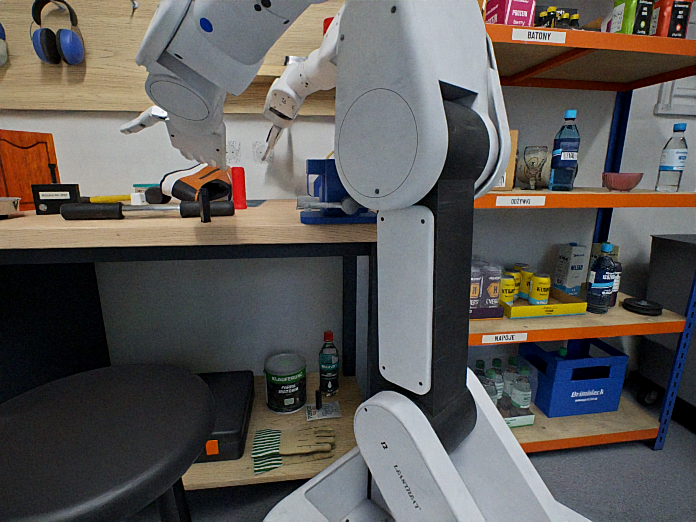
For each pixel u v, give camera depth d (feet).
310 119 4.350
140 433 1.495
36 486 1.236
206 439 1.583
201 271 4.600
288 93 3.107
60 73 3.801
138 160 4.200
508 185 3.673
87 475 1.287
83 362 4.024
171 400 1.717
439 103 1.300
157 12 1.089
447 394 1.761
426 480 1.576
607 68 4.109
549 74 4.401
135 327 4.653
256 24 1.015
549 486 3.888
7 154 2.957
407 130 1.309
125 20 3.770
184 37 1.080
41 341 3.373
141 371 1.969
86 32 3.747
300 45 4.051
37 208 2.808
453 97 1.691
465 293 1.765
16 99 3.801
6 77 3.742
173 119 1.529
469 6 1.552
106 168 4.174
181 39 1.084
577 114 4.782
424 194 1.418
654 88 4.841
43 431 1.497
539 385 4.640
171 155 4.236
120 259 2.575
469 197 1.676
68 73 3.811
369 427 1.791
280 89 3.102
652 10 3.485
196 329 4.768
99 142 4.101
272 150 4.375
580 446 4.463
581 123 4.818
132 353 4.728
